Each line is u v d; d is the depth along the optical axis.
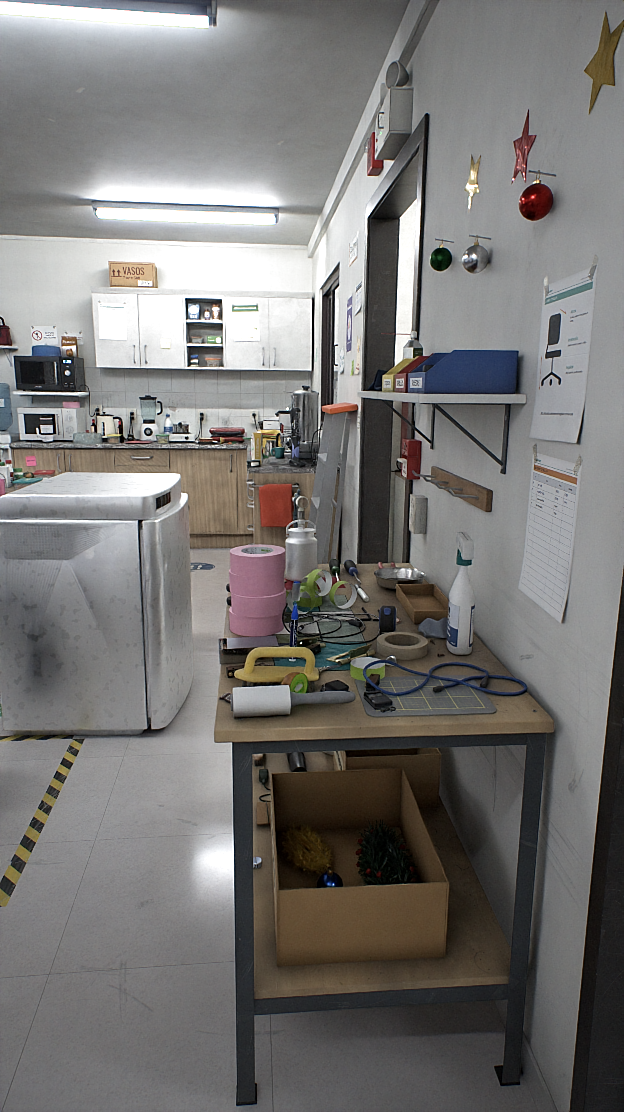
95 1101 1.454
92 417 6.382
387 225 3.284
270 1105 1.446
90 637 2.801
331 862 1.759
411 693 1.392
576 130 1.239
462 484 1.847
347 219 4.029
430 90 2.207
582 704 1.229
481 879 1.789
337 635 1.715
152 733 2.943
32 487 2.871
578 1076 1.250
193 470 5.998
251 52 2.662
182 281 6.199
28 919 1.930
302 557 2.156
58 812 2.403
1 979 1.742
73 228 5.685
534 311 1.418
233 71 2.821
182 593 3.063
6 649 2.804
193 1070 1.516
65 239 6.035
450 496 2.016
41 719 2.874
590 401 1.189
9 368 6.239
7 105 3.213
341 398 4.365
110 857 2.177
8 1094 1.469
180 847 2.225
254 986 1.408
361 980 1.424
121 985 1.723
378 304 3.358
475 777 1.823
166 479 3.165
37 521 2.693
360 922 1.447
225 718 1.285
